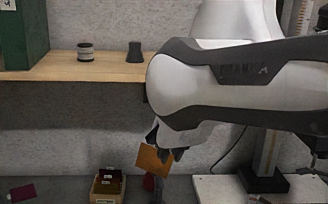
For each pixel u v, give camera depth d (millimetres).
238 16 338
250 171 1020
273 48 189
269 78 189
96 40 893
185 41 286
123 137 1028
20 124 985
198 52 255
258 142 983
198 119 263
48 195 968
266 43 195
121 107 983
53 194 973
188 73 261
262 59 195
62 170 1065
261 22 325
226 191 980
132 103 980
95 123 1000
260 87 196
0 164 1039
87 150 1039
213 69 234
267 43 194
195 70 254
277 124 190
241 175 1019
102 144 1033
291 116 180
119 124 1007
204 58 245
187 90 263
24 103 957
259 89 197
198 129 509
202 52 250
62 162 1052
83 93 956
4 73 672
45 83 935
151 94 307
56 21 864
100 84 948
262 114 198
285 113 183
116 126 1009
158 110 305
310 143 615
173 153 609
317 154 642
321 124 165
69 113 980
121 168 1077
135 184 1035
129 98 973
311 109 169
